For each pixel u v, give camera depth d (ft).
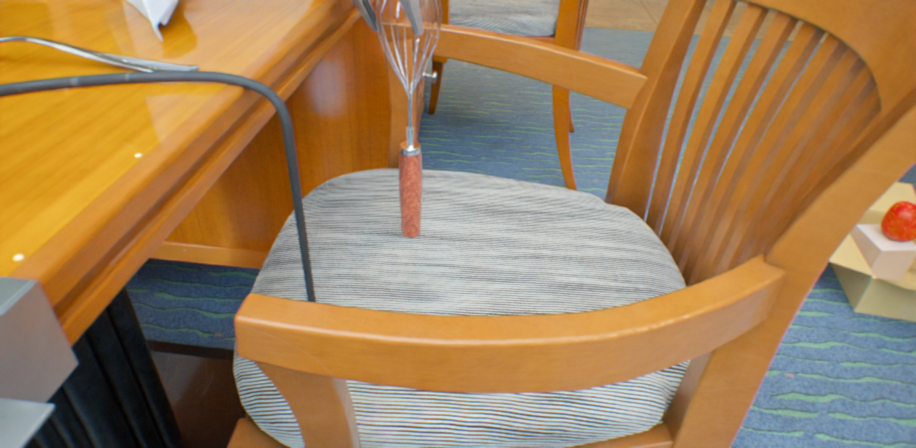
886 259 4.397
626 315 1.095
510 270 2.017
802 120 1.615
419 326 1.012
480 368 1.030
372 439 1.529
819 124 1.569
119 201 0.789
